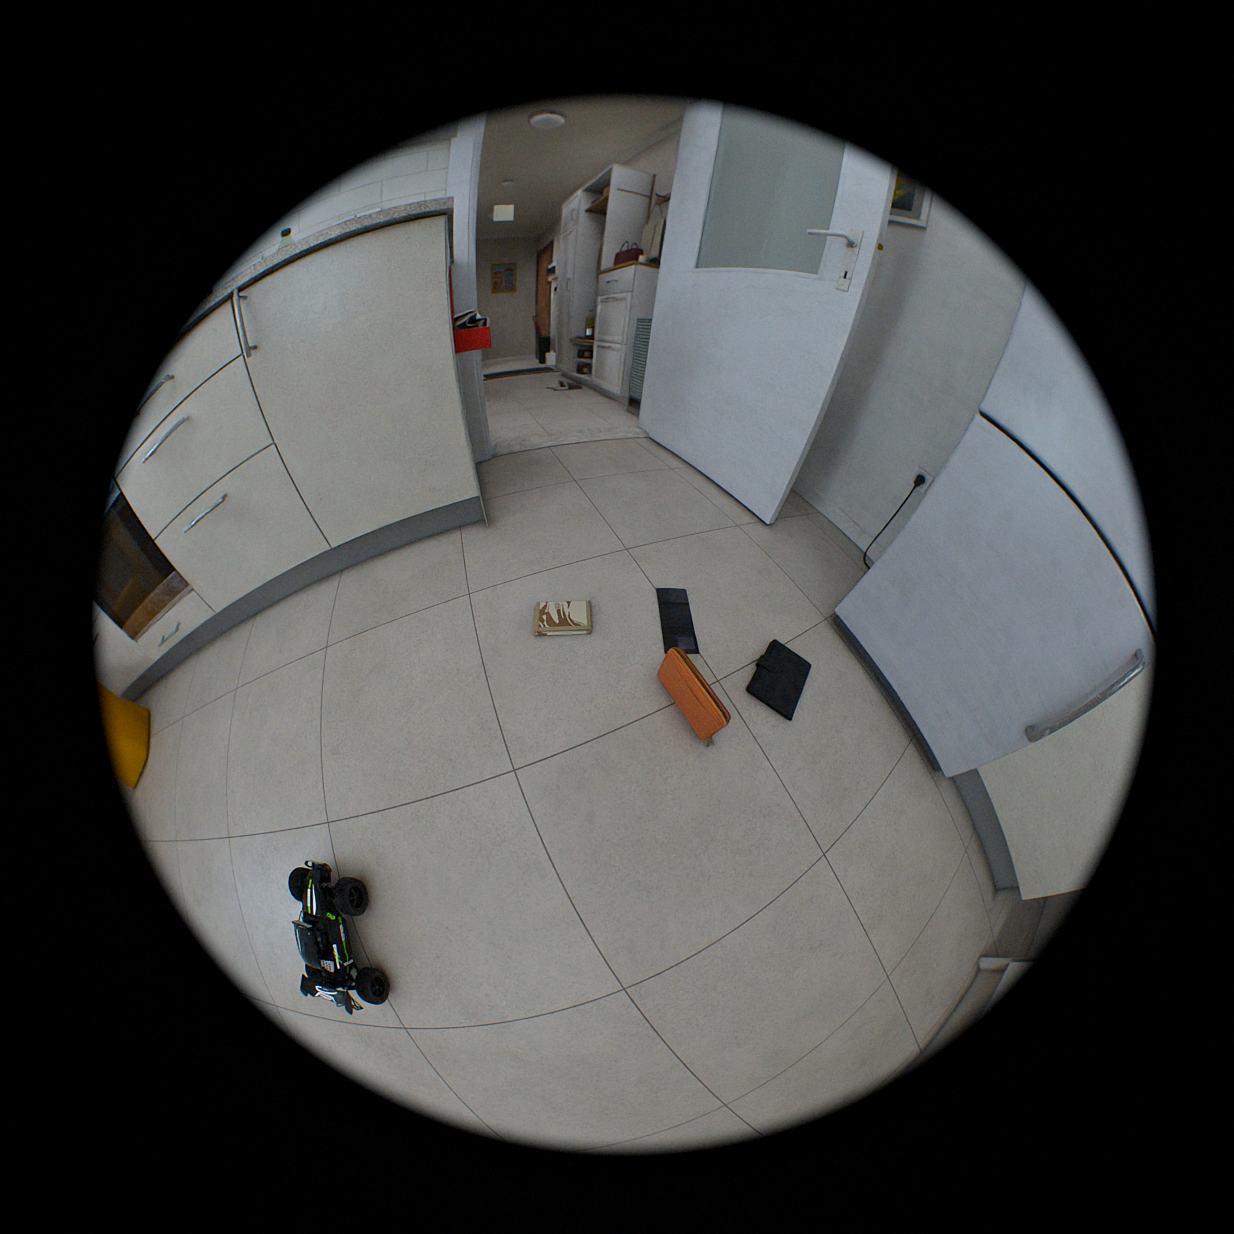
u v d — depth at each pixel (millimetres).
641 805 458
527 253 2374
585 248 1295
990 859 271
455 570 730
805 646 696
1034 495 161
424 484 629
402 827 366
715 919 336
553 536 841
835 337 450
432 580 703
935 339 357
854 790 476
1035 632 212
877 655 603
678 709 572
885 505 884
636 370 1484
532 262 2558
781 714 574
